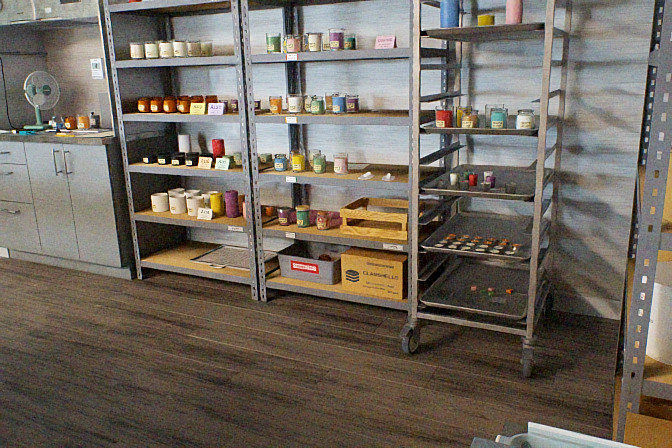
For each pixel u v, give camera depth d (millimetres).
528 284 2418
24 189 3769
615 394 2040
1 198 3904
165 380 2416
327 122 2760
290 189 3554
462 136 2996
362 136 3250
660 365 1331
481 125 2567
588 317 2895
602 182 2749
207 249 3761
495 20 2786
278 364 2520
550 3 2020
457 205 3031
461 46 2817
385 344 2674
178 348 2695
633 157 2663
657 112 1136
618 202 2739
